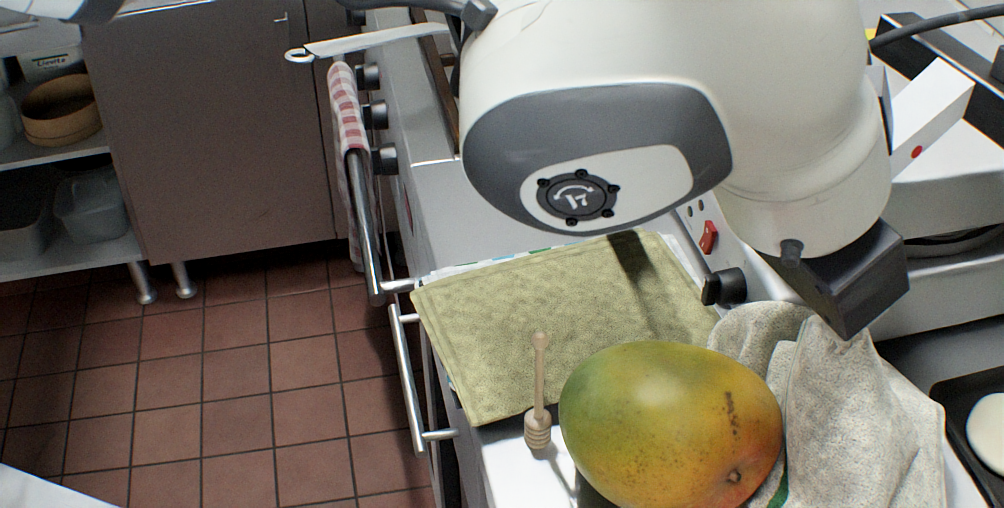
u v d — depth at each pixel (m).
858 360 0.545
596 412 0.604
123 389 1.951
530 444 0.701
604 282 0.805
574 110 0.355
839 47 0.339
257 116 1.850
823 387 0.555
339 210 2.039
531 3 0.385
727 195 0.418
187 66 1.745
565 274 0.813
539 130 0.360
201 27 1.701
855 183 0.394
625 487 0.590
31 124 1.878
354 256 1.564
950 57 0.457
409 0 0.418
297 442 1.843
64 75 2.136
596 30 0.345
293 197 1.992
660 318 0.770
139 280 2.116
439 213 0.923
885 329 0.737
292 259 2.274
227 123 1.844
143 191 1.900
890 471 0.548
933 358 0.758
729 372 0.601
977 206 0.667
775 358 0.673
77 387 1.954
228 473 1.783
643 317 0.771
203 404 1.921
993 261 0.718
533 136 0.361
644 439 0.578
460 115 0.395
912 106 0.456
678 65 0.343
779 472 0.625
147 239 1.979
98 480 1.762
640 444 0.579
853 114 0.374
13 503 0.821
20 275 1.998
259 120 1.856
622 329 0.761
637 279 0.807
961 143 0.673
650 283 0.803
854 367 0.544
